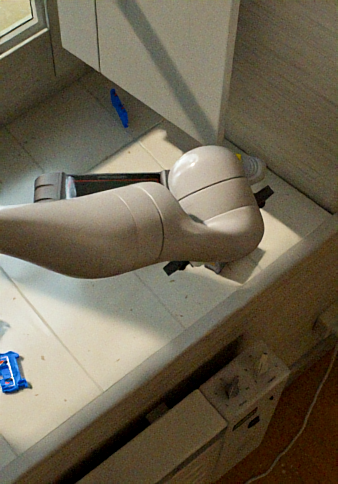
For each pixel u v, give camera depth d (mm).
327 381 2117
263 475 2005
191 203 812
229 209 804
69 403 1222
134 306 1290
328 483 2004
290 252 1335
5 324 1273
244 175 827
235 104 1339
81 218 711
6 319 1277
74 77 1462
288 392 2103
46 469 1317
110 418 1347
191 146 1416
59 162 1398
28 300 1291
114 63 1240
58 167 1394
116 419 1373
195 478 1597
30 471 1183
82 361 1250
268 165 1398
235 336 1494
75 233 705
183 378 1464
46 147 1410
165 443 1399
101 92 1461
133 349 1260
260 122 1328
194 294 1301
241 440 1629
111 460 1385
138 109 1447
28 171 1390
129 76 1237
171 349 1262
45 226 691
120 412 1359
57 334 1268
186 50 1096
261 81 1252
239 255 823
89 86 1466
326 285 1683
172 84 1175
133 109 1446
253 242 816
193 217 813
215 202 804
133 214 739
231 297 1300
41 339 1264
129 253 737
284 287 1479
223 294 1301
